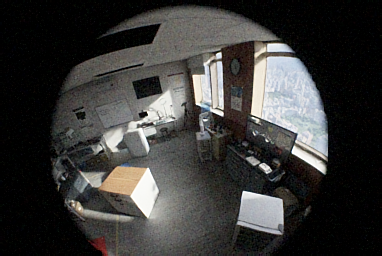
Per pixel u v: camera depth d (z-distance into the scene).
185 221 2.121
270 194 1.785
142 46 1.102
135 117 4.376
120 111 4.079
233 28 0.915
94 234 2.012
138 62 2.268
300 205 1.516
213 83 3.288
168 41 1.127
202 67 3.178
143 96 4.117
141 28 0.615
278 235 1.044
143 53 1.479
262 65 1.805
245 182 2.174
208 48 2.104
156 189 2.635
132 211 2.226
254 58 1.702
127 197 1.910
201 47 1.876
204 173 3.023
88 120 3.823
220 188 2.594
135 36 0.735
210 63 3.000
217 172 2.984
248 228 1.180
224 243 1.722
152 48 1.302
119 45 0.835
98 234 2.019
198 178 2.920
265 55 1.686
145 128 4.100
